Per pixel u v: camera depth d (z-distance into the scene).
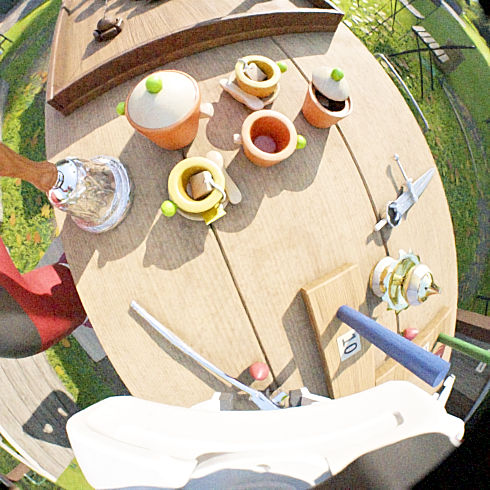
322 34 0.242
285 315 0.210
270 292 0.214
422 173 0.210
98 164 0.204
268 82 0.197
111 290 0.226
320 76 0.176
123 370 0.215
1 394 0.417
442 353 0.159
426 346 0.160
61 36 0.240
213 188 0.194
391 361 0.181
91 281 0.228
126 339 0.219
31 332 0.151
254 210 0.223
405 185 0.211
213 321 0.215
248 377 0.205
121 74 0.235
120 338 0.219
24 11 1.654
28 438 0.329
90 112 0.251
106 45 0.245
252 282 0.217
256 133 0.214
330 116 0.185
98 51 0.244
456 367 0.410
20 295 0.155
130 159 0.239
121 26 0.239
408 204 0.201
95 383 0.937
